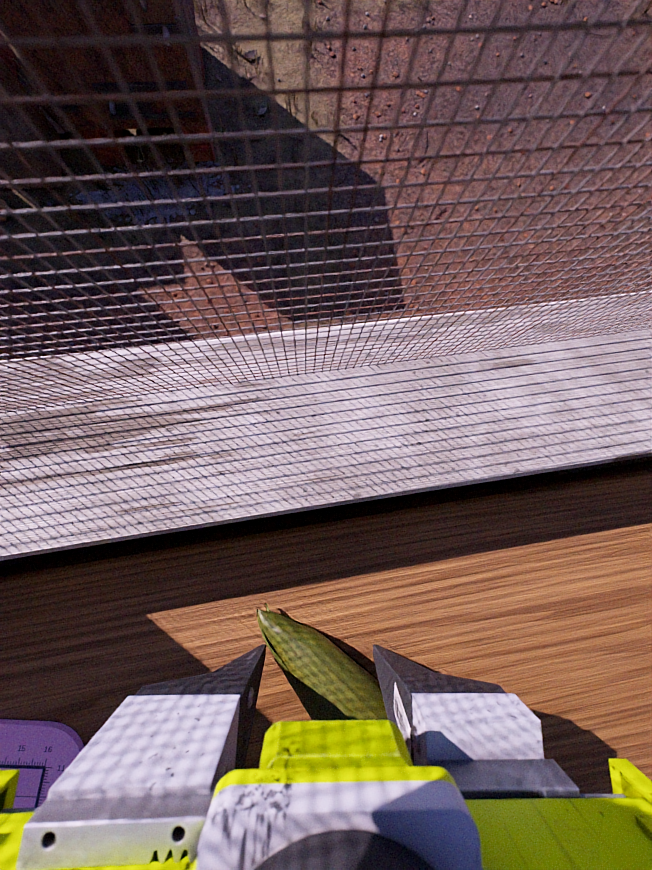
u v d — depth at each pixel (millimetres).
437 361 137
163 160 1126
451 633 160
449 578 163
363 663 155
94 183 1082
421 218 1173
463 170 1213
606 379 142
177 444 124
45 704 143
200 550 156
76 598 149
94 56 819
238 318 1071
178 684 100
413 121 1224
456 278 1152
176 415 126
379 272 1132
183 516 121
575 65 1308
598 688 162
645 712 162
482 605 163
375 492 128
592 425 139
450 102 1248
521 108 1269
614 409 140
